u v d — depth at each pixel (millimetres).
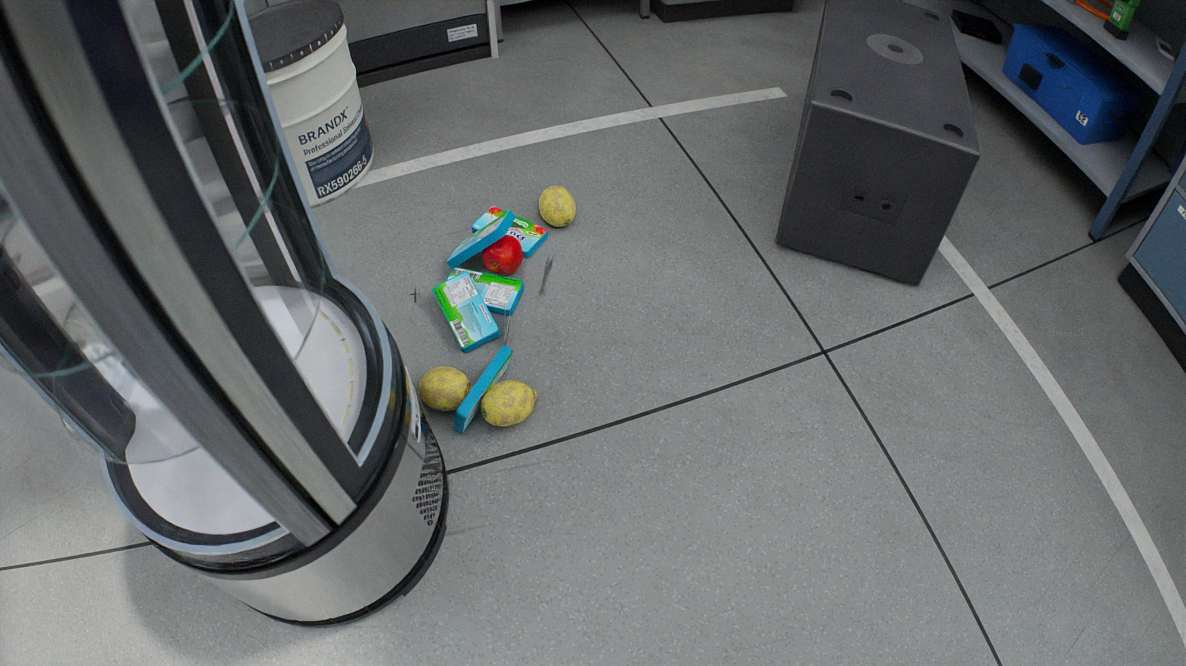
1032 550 887
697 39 1923
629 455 1047
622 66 1806
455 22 1721
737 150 1551
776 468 1025
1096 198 1493
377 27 1642
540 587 906
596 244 1347
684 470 1028
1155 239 1095
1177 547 830
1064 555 871
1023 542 899
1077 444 1009
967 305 1238
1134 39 1179
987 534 918
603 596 897
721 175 1489
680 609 881
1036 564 870
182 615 833
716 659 829
